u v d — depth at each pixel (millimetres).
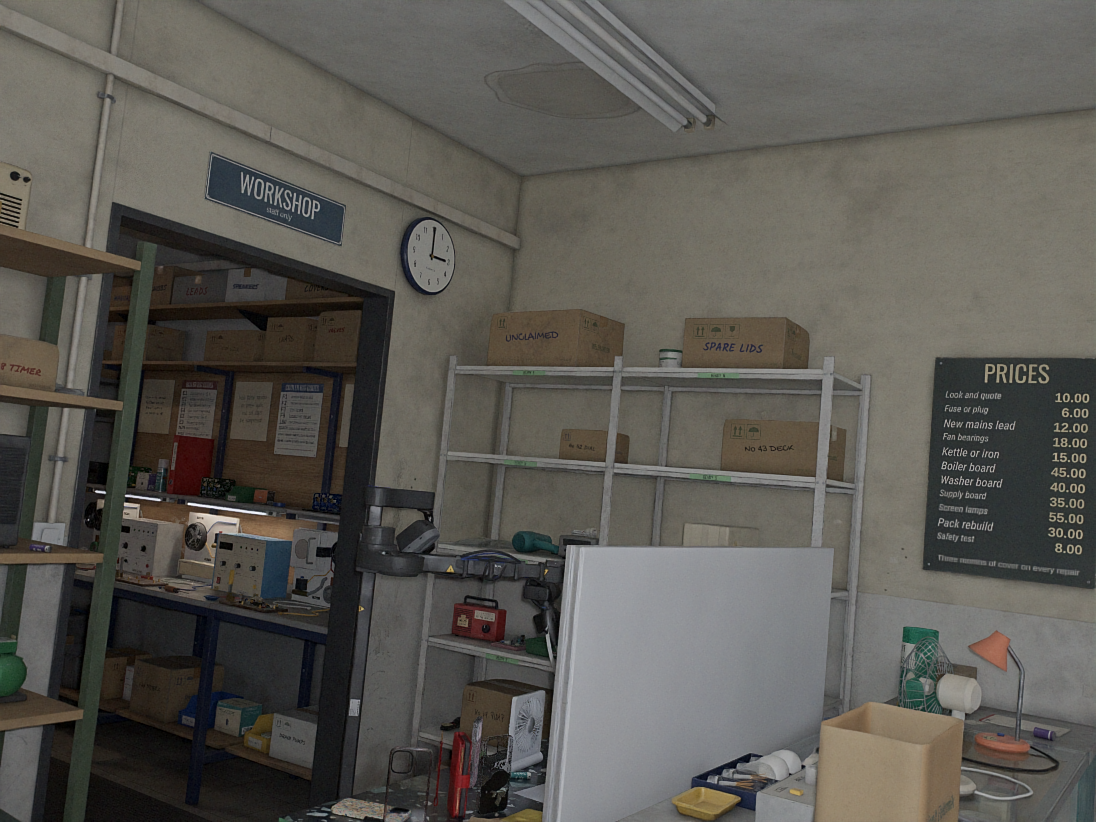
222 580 4681
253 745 4343
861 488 3426
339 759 3592
